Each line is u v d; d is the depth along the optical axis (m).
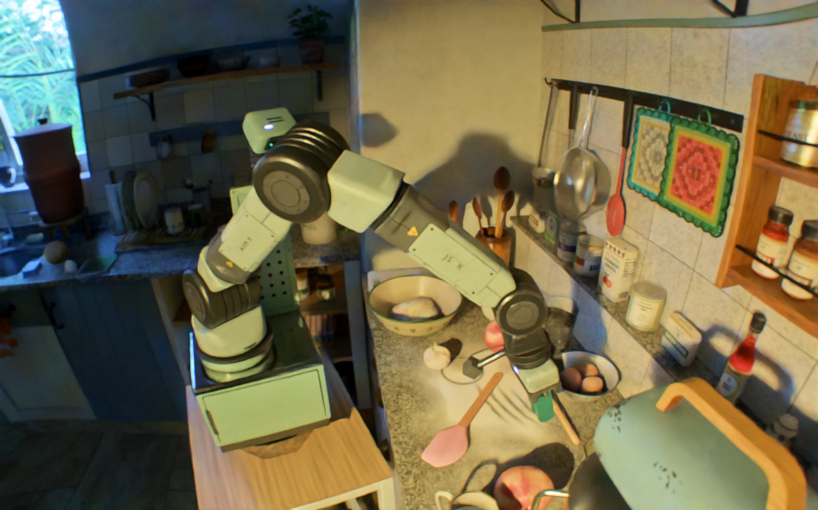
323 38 1.588
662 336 0.775
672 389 0.372
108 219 1.816
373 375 1.610
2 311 1.334
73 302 1.396
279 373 0.766
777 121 0.441
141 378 1.599
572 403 0.839
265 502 0.735
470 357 0.620
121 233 1.720
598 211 1.027
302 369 0.785
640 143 0.783
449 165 1.311
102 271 1.372
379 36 1.113
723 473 0.291
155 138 1.718
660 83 0.731
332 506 1.508
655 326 0.794
